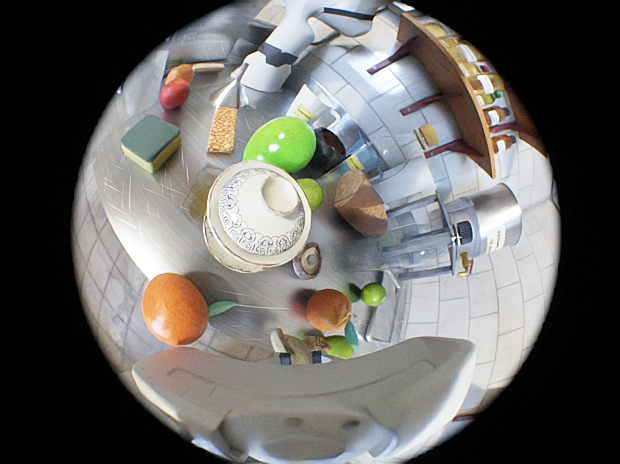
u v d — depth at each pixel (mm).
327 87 319
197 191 134
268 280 176
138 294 324
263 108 237
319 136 240
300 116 259
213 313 114
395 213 501
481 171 255
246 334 133
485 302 225
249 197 94
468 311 275
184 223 118
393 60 150
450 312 343
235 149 179
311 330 196
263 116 232
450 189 400
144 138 52
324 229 271
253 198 95
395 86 234
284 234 110
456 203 282
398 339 430
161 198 97
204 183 140
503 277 190
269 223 101
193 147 130
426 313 430
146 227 80
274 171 124
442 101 185
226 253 137
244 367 55
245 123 198
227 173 96
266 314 160
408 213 581
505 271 189
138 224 71
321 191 199
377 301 253
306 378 50
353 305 277
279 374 53
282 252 115
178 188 115
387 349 71
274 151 145
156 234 90
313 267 209
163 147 79
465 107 106
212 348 573
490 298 211
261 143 141
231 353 643
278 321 167
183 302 64
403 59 134
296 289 200
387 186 410
